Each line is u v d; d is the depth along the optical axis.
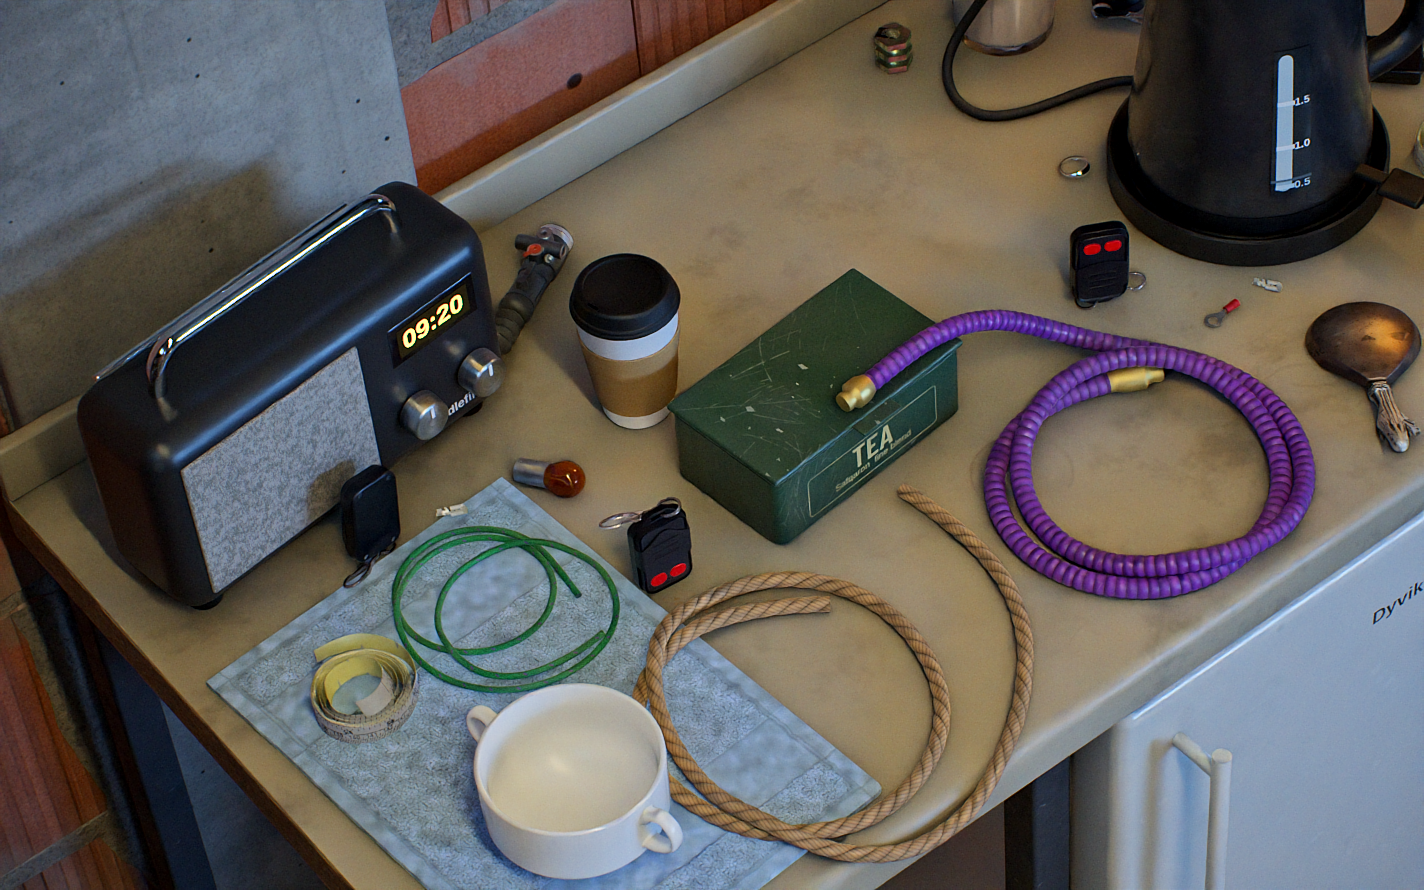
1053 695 2.071
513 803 2.020
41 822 2.491
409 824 2.035
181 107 2.154
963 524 2.152
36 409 2.224
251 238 2.257
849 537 2.161
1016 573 2.134
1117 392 2.225
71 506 2.221
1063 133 2.385
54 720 2.437
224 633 2.144
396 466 2.225
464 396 2.209
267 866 2.649
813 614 2.123
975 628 2.108
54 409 2.216
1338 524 2.143
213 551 2.105
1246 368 2.232
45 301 2.176
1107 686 2.074
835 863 2.002
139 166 2.160
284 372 2.079
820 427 2.137
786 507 2.134
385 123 2.273
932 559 2.145
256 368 2.075
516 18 2.324
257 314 2.103
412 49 2.277
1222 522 2.149
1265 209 2.267
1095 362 2.202
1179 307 2.271
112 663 2.321
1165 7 2.202
